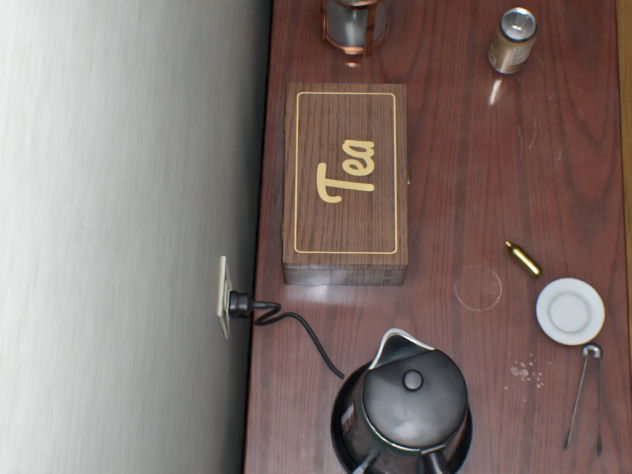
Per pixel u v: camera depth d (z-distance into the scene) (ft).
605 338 5.006
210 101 3.695
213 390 4.236
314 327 5.015
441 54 5.431
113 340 2.170
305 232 4.820
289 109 4.996
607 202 5.203
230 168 4.542
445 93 5.368
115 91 2.081
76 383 1.859
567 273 5.098
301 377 4.946
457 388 4.202
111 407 2.180
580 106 5.351
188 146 3.178
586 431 4.880
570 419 4.895
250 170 5.682
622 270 5.103
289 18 5.486
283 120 5.056
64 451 1.793
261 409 4.902
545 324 4.979
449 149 5.280
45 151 1.591
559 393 4.930
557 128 5.316
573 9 5.510
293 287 5.071
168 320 2.926
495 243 5.139
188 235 3.268
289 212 4.848
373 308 5.043
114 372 2.195
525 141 5.294
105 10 1.960
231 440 5.218
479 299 5.058
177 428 3.210
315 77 5.390
